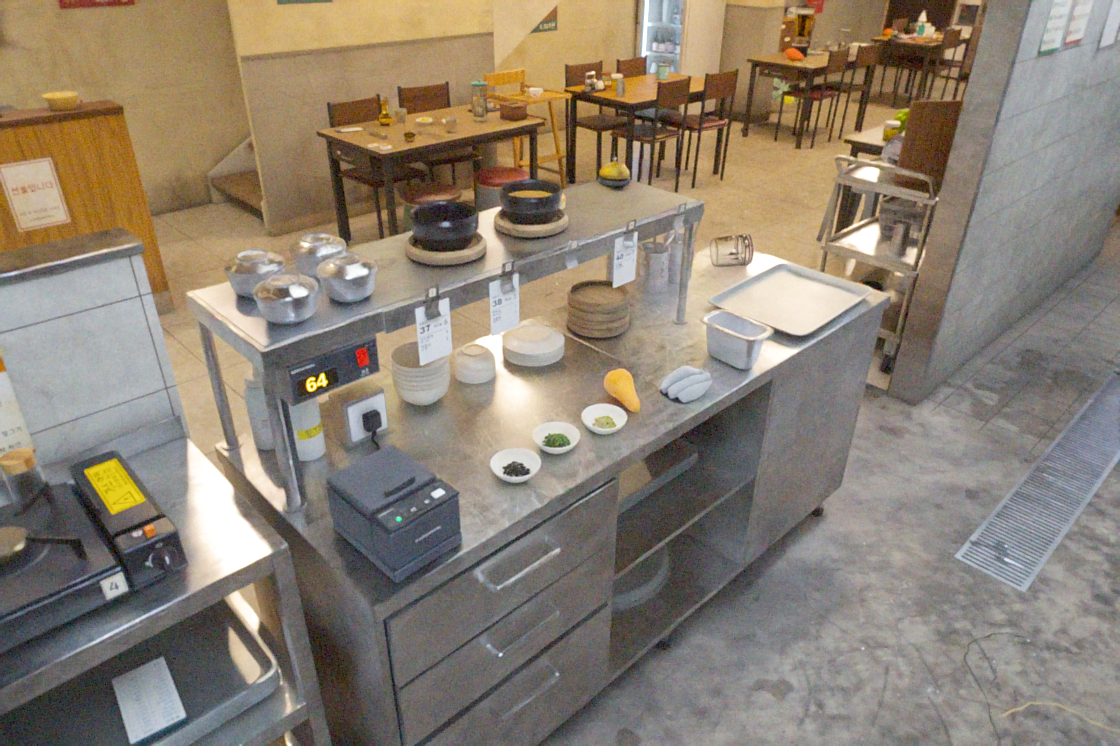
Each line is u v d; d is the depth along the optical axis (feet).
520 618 5.148
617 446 5.418
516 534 4.780
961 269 10.368
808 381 7.143
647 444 5.476
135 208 12.456
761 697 6.924
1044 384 11.736
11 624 3.559
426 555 4.347
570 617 5.603
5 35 14.739
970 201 9.674
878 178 11.354
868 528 8.882
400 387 5.678
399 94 16.796
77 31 15.495
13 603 3.596
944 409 11.091
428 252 5.170
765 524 7.705
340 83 16.449
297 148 16.316
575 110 19.437
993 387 11.639
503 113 16.094
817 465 8.114
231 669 4.900
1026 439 10.469
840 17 34.792
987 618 7.750
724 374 6.302
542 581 5.169
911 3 36.313
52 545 3.929
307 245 4.880
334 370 4.540
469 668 4.948
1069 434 10.587
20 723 4.554
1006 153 9.911
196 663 4.935
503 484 5.037
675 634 7.524
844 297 7.611
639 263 7.561
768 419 6.838
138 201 12.449
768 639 7.486
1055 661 7.307
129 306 4.719
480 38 18.451
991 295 11.838
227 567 4.136
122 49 16.141
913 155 11.027
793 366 6.794
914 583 8.149
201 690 4.764
